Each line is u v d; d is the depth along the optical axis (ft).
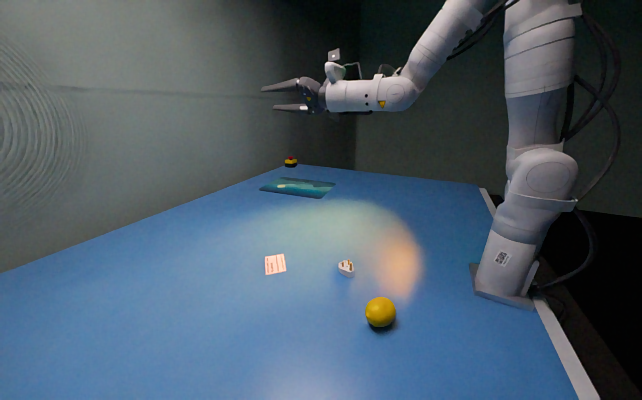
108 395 1.151
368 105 1.682
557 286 4.903
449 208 3.223
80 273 2.006
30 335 1.459
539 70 1.224
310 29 6.429
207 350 1.361
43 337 1.446
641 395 3.055
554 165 1.295
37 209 2.350
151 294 1.774
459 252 2.253
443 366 1.267
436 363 1.282
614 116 1.247
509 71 1.345
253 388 1.175
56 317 1.584
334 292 1.779
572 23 1.156
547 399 1.122
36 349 1.374
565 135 1.426
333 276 1.947
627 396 3.045
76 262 2.150
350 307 1.645
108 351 1.359
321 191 3.884
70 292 1.799
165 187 3.482
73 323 1.539
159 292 1.792
